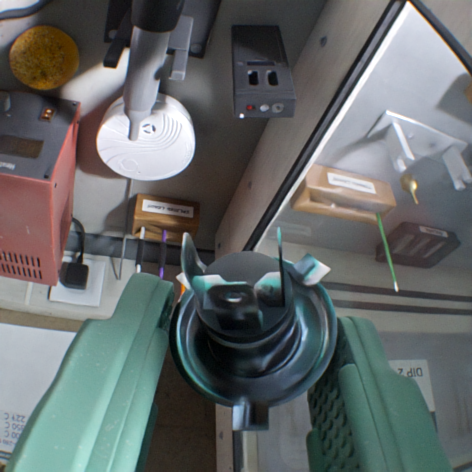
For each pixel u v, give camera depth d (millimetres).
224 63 364
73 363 60
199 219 535
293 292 86
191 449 563
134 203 547
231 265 88
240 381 94
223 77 378
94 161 472
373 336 89
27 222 366
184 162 426
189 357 99
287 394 85
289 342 90
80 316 605
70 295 591
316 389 98
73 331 606
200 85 386
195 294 77
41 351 569
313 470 77
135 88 274
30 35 290
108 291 625
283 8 312
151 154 411
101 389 57
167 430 569
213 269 88
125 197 535
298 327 98
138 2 216
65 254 634
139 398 59
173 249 645
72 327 609
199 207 545
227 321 75
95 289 610
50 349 576
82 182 504
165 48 256
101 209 556
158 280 93
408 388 73
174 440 563
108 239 616
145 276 92
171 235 544
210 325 80
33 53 297
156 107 366
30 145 330
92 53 341
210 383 94
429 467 53
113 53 250
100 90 381
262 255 88
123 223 587
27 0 273
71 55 319
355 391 72
